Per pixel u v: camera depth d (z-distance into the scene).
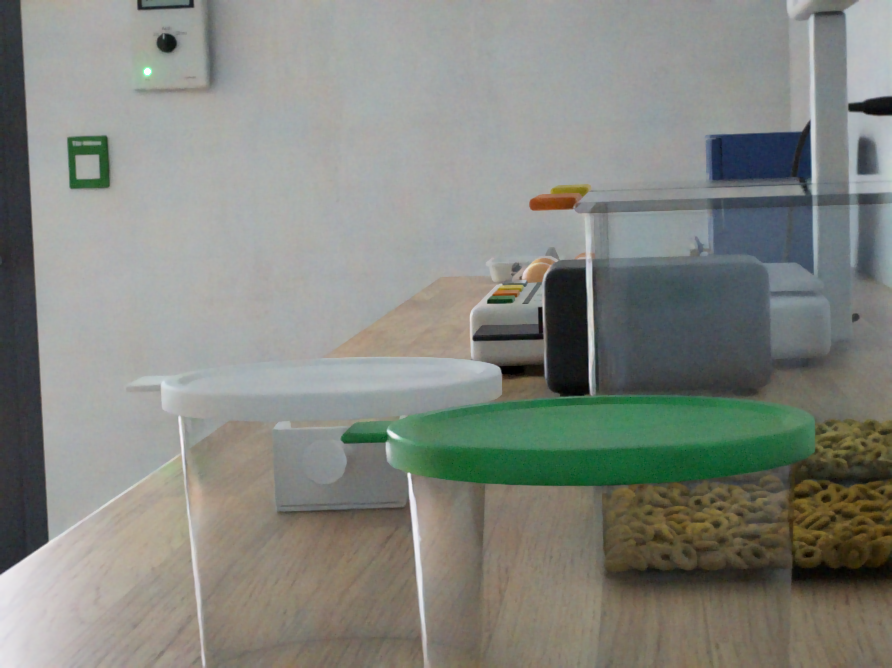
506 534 1.048
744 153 2.879
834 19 1.854
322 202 4.448
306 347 4.478
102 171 4.469
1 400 4.620
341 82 4.421
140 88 4.414
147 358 4.511
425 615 0.871
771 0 4.328
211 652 0.819
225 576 0.967
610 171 4.388
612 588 0.911
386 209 4.437
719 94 4.355
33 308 4.564
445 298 2.752
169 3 4.390
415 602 0.897
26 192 4.543
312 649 0.818
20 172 4.540
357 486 1.136
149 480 1.268
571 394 1.594
